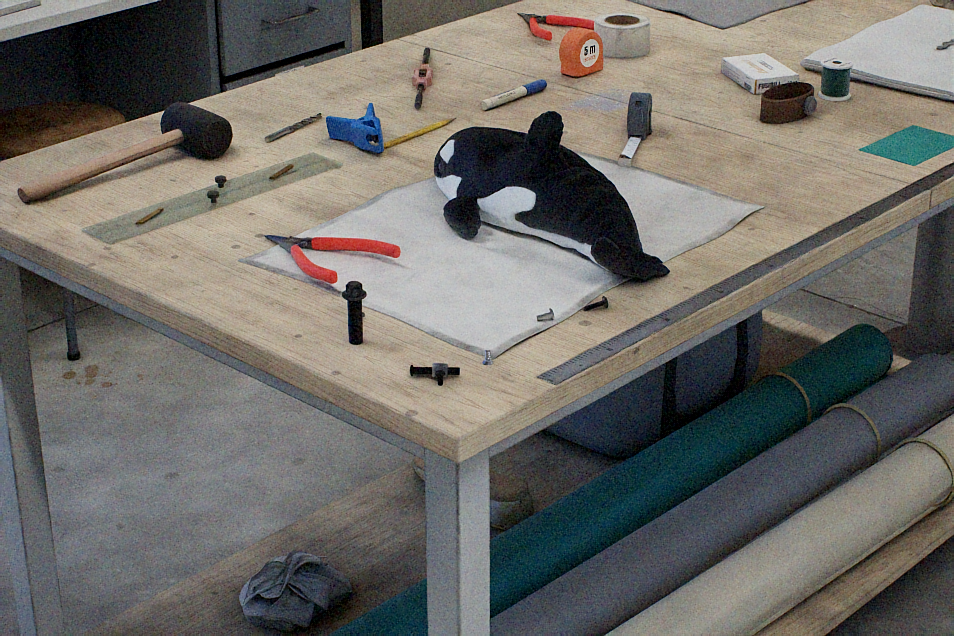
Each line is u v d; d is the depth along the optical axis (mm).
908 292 4220
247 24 4039
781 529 2788
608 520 2863
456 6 5372
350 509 3055
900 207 2326
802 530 2783
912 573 3166
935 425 3113
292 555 2853
